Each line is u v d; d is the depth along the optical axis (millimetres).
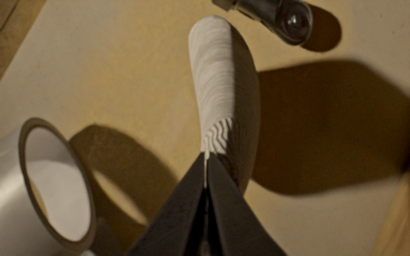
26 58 352
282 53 366
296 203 354
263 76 363
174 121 354
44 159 330
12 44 1218
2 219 251
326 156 360
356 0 377
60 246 262
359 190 359
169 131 352
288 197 354
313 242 352
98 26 359
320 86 367
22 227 252
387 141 365
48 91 351
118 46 357
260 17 340
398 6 380
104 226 340
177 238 81
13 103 348
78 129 348
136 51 358
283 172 356
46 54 354
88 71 355
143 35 360
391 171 363
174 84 357
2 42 1217
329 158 360
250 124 167
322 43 370
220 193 97
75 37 357
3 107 347
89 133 348
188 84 358
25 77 351
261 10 337
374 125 366
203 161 112
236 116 155
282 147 357
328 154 361
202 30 250
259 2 336
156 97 355
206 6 366
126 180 346
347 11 376
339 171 360
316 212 355
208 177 104
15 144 270
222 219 87
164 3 364
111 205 343
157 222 85
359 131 365
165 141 351
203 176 104
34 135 312
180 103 356
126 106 352
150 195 346
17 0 1233
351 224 355
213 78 193
